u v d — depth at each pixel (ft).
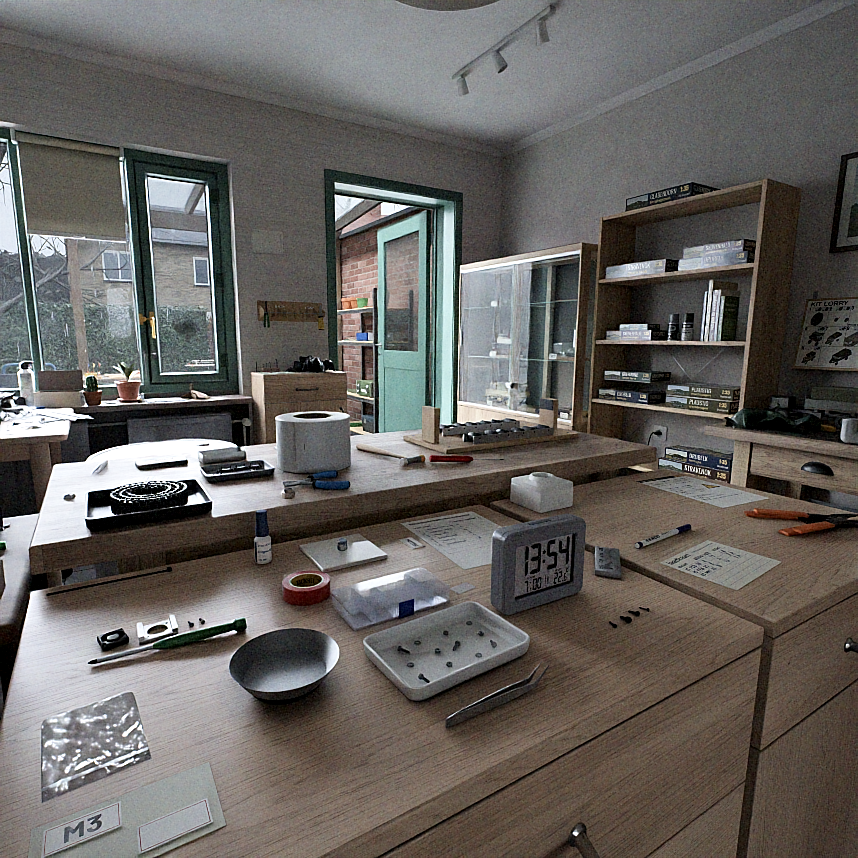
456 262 13.253
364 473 3.519
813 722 2.351
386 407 16.877
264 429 10.501
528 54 8.923
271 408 10.443
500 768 1.328
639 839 1.725
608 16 7.859
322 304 11.677
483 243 13.645
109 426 9.891
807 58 7.811
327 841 1.125
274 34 8.376
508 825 1.375
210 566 2.467
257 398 10.767
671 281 9.698
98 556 2.404
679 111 9.521
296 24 8.105
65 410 8.772
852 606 2.390
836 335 7.676
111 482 3.268
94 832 1.138
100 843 1.116
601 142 10.983
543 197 12.481
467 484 3.449
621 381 10.833
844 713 2.537
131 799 1.222
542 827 1.450
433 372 14.376
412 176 12.345
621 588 2.273
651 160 10.062
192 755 1.354
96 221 9.583
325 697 1.575
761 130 8.412
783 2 7.509
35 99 8.678
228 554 2.604
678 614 2.061
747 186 7.703
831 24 7.534
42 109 8.742
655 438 10.439
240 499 2.941
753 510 3.321
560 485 3.291
